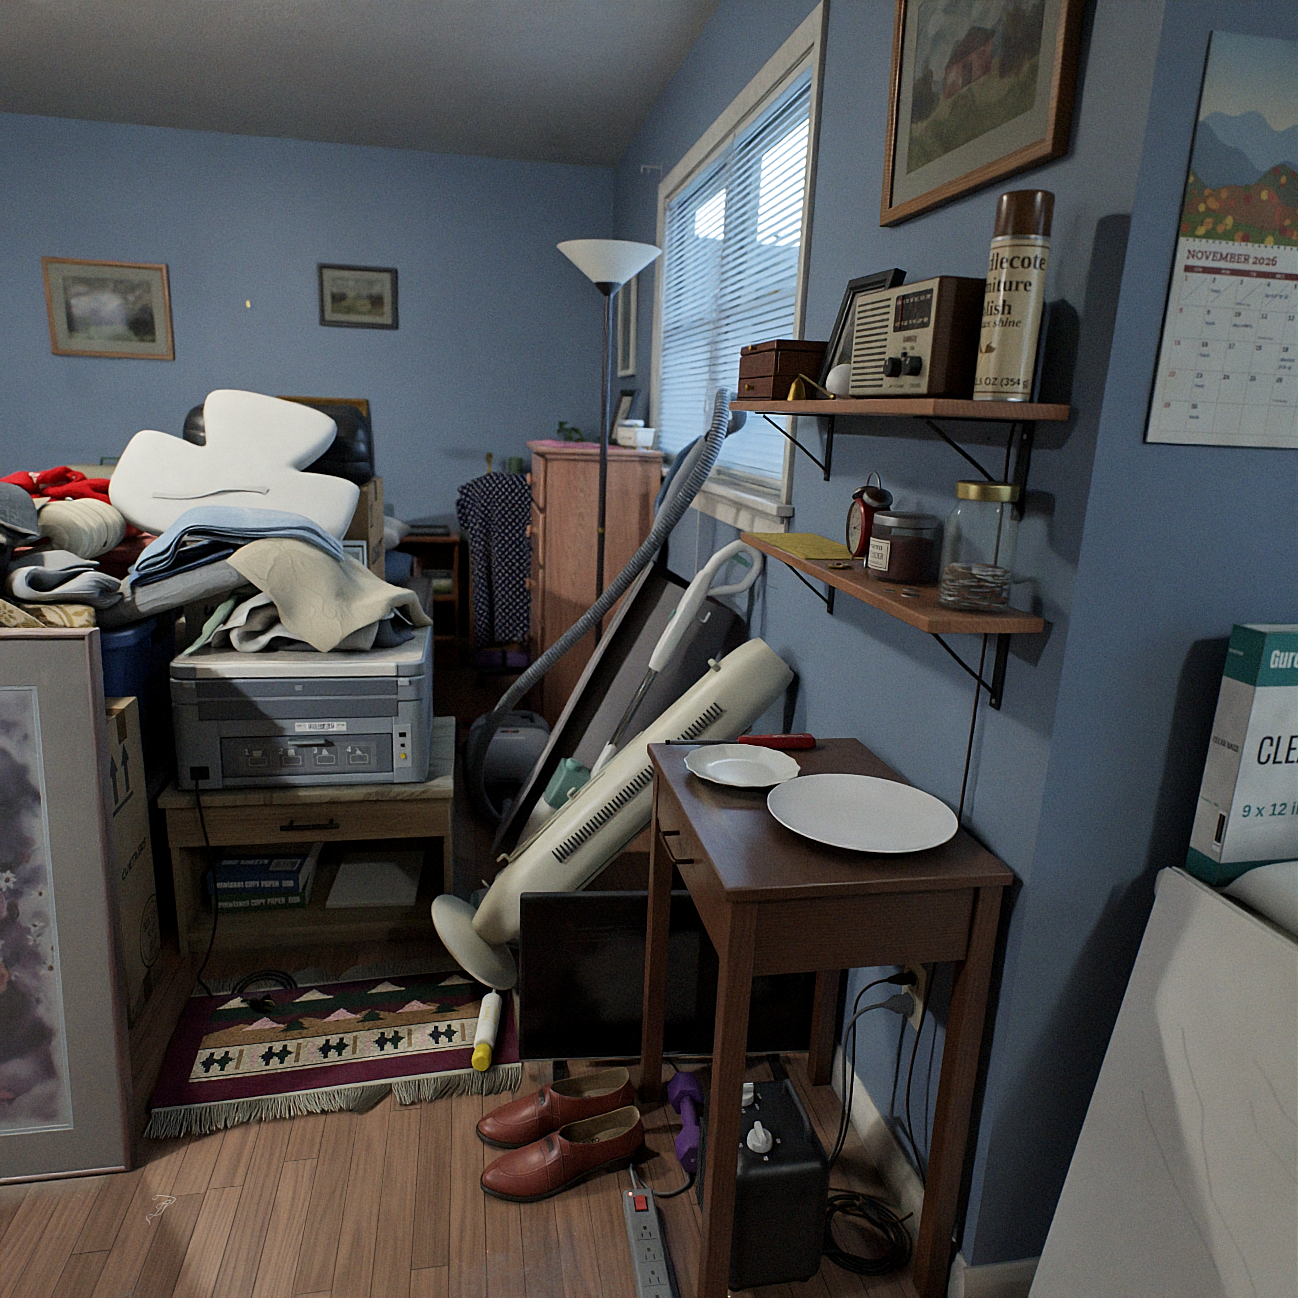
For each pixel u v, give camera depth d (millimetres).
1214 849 1174
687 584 2643
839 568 1501
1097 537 1124
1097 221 1090
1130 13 1034
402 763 2174
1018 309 1092
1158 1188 1139
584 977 1815
